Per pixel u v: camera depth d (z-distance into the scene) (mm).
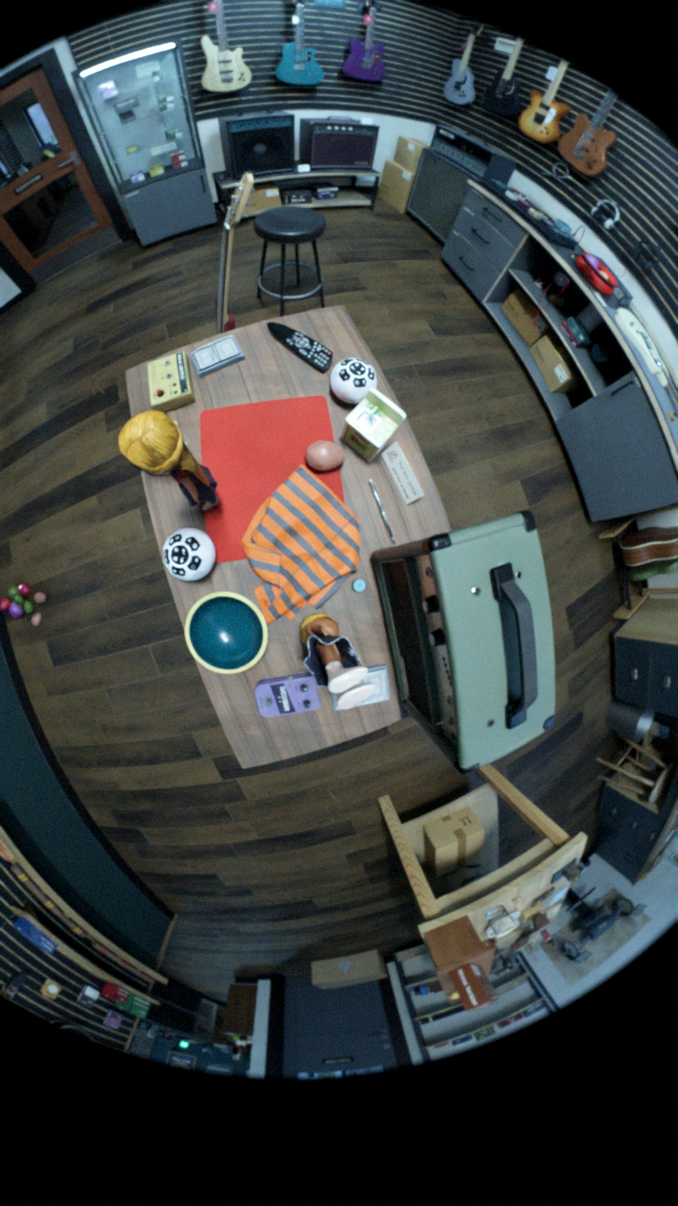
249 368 664
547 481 1414
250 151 1031
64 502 1408
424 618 414
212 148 1075
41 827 795
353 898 1089
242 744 566
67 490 1416
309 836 1185
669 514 990
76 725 1261
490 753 292
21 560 1371
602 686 1252
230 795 1225
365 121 826
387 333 1518
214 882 1117
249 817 1205
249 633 580
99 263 1662
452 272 1613
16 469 1437
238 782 1236
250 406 647
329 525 613
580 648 1294
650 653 891
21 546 1380
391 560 497
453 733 348
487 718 299
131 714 1278
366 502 625
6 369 1544
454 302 1566
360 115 861
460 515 1391
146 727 1271
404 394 1467
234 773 1243
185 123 752
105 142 660
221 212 1717
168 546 527
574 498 1403
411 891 1082
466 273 1442
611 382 1042
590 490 1263
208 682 583
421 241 1661
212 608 574
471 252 1280
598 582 1340
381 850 1159
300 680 545
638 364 663
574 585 1341
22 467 1438
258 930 1022
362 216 1701
